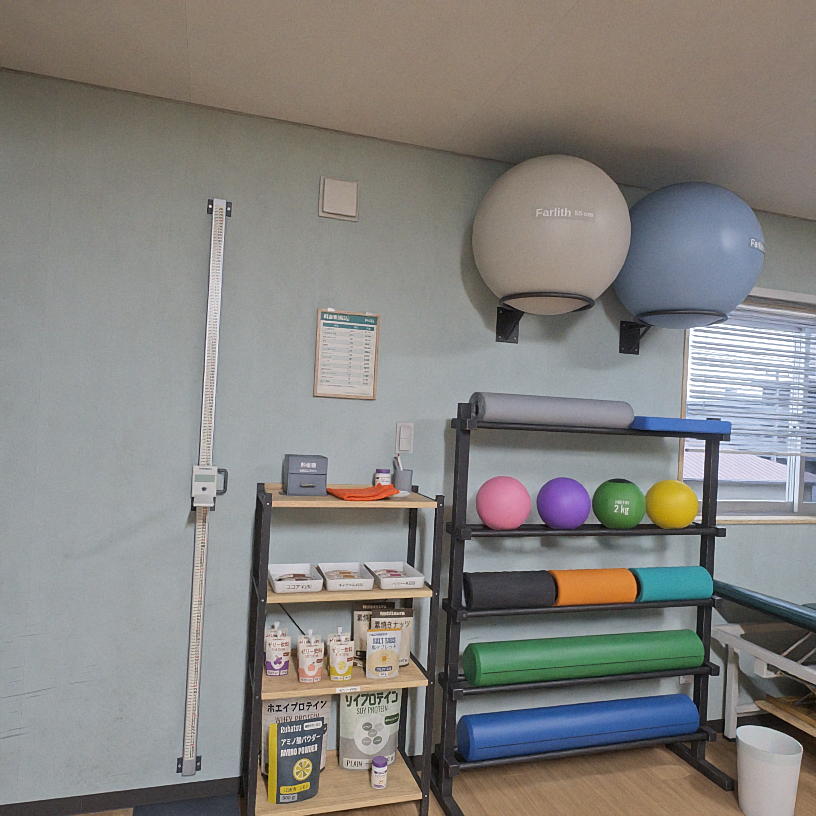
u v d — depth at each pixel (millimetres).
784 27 1600
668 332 2772
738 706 2784
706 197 2201
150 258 2134
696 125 2138
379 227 2374
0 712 2009
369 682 2082
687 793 2374
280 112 2199
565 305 2167
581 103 2031
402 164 2399
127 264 2112
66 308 2058
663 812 2249
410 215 2410
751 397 2869
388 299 2386
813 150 2280
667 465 2775
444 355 2456
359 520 2358
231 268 2213
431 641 2127
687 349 2794
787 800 2193
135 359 2122
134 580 2125
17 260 2015
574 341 2630
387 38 1734
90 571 2085
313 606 2308
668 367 2773
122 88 2087
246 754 2214
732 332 2859
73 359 2065
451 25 1662
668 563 2780
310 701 2205
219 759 2212
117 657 2111
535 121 2169
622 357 2701
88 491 2081
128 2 1636
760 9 1537
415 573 2238
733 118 2077
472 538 2497
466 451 2228
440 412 2453
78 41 1826
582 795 2327
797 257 2991
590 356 2654
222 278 2204
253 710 1952
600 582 2353
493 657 2222
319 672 2065
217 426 2203
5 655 2012
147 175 2129
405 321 2407
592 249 2014
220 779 2212
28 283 2025
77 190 2065
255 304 2239
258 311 2242
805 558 3019
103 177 2088
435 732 2455
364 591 2079
